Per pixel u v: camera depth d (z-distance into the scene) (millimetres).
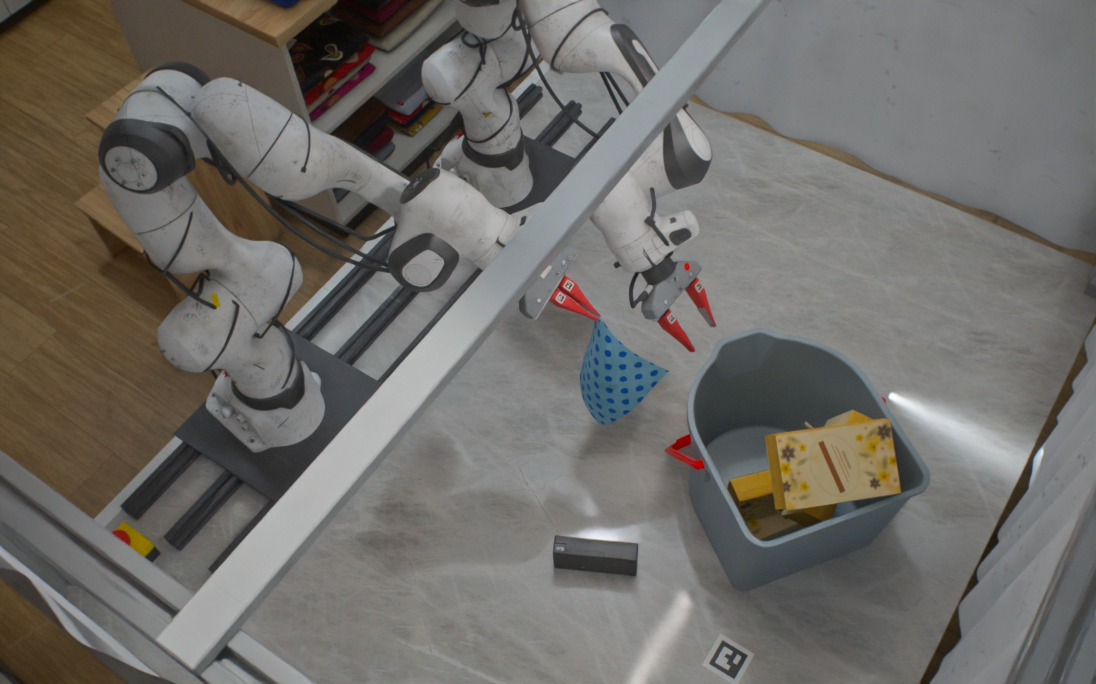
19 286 3253
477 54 1878
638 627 1695
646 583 1736
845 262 2091
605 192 892
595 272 2113
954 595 1696
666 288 1564
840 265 2087
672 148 1493
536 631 1701
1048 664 658
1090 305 2000
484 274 840
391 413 771
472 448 1898
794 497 1483
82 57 3857
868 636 1667
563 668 1665
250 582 702
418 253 1444
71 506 760
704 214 2183
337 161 1436
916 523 1770
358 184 1518
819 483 1489
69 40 3918
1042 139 1945
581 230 2177
